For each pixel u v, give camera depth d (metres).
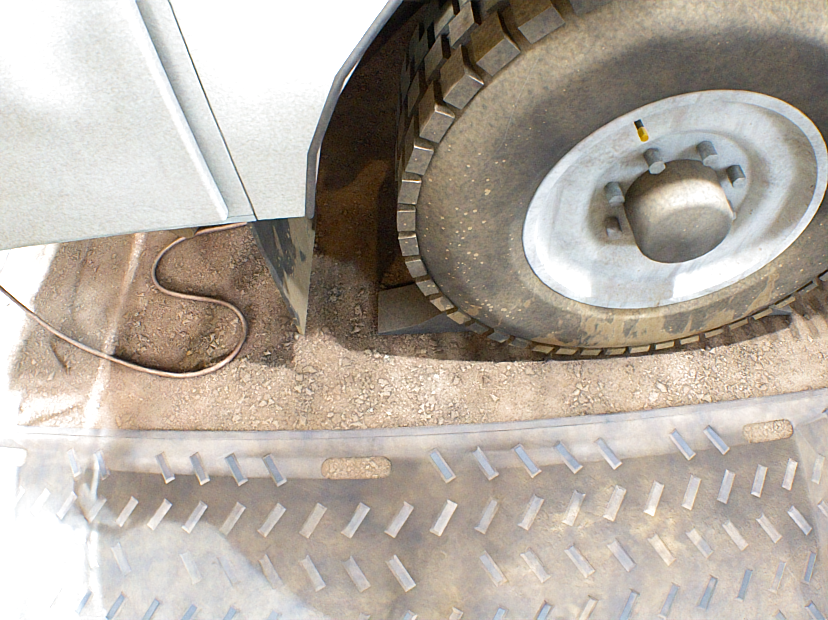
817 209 0.651
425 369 1.038
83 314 1.149
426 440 0.960
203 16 0.392
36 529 0.880
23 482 0.931
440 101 0.537
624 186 0.700
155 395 1.033
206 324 1.116
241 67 0.442
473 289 0.791
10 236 0.586
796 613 0.733
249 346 1.083
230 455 0.957
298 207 0.613
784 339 1.021
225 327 1.109
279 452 0.960
